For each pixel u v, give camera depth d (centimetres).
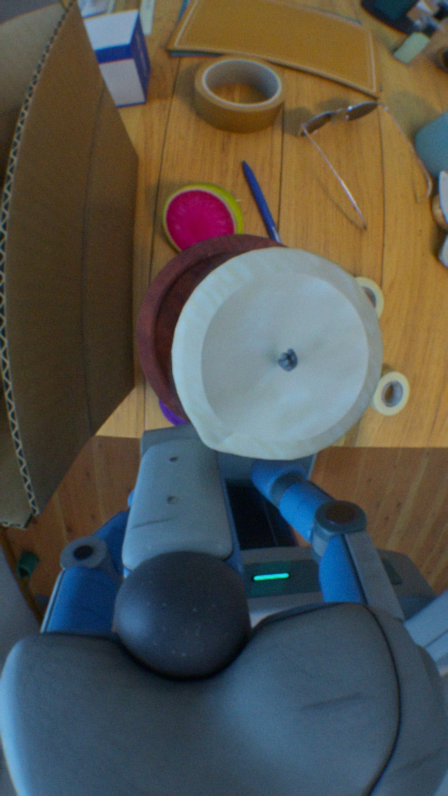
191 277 9.8
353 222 28.8
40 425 11.7
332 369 5.1
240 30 17.5
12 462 15.8
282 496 13.4
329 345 5.0
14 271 8.6
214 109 20.9
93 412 19.9
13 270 8.5
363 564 8.2
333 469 124.0
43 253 10.7
